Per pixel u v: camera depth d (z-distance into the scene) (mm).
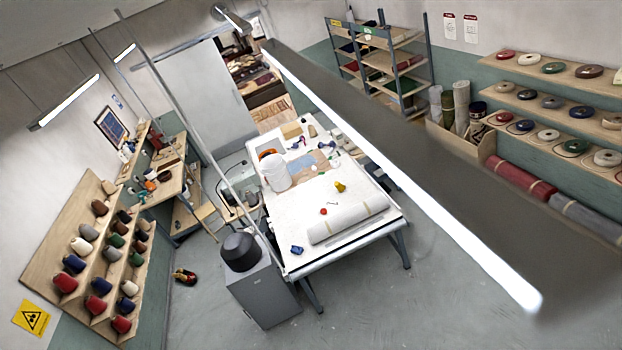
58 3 611
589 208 2907
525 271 275
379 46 4424
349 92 695
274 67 11213
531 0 2668
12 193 2632
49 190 3044
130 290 3301
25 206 2696
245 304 3027
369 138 524
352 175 3550
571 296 249
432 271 3213
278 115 7726
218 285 4079
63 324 2520
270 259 2910
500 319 2669
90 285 2956
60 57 4400
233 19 2669
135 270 3681
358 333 2989
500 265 299
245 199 3879
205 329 3623
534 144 2960
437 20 3899
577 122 2510
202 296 4028
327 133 4494
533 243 292
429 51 4305
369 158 5073
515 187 347
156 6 5328
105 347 2811
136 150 4964
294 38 6200
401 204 4067
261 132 7298
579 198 3128
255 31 16114
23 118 3161
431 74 4490
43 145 3255
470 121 3829
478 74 3659
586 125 2452
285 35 6126
